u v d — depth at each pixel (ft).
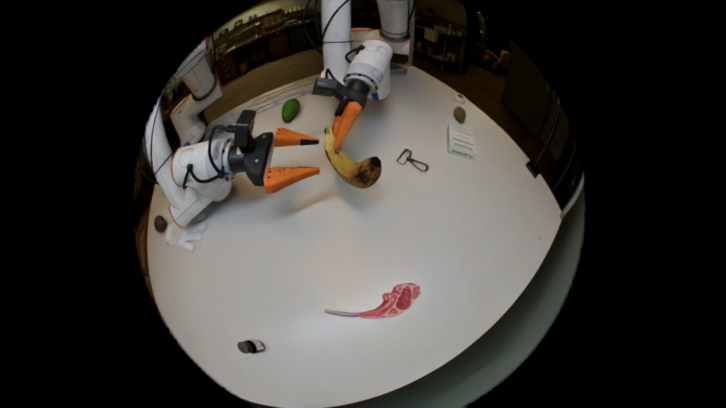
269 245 1.237
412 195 1.394
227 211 1.383
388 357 0.863
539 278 1.177
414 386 0.964
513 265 1.064
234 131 0.759
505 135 1.794
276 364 0.816
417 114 1.898
